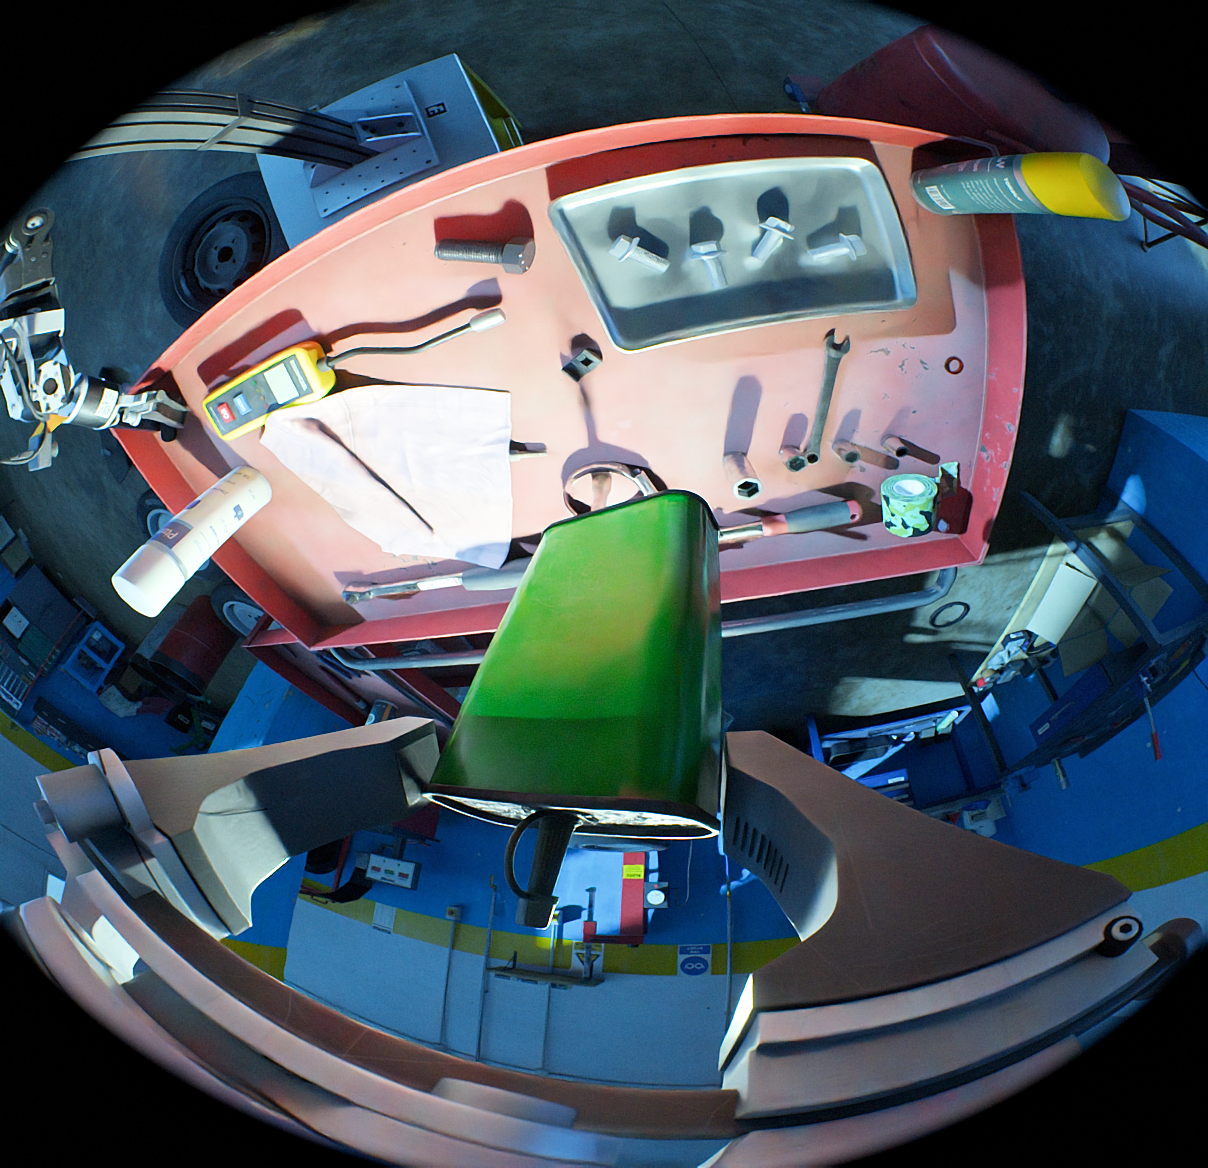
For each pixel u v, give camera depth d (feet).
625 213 0.709
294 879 2.550
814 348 0.958
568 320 0.949
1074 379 2.570
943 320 0.815
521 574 1.512
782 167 0.555
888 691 7.323
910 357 0.927
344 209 1.179
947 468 1.183
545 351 1.017
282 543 1.572
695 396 1.103
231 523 1.172
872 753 8.052
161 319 2.353
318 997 4.650
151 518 3.936
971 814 5.895
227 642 6.044
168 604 6.364
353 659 2.014
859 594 5.267
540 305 0.916
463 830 9.246
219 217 1.474
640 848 6.797
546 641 0.385
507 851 0.233
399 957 6.188
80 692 7.203
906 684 7.135
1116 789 2.907
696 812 0.229
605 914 6.904
